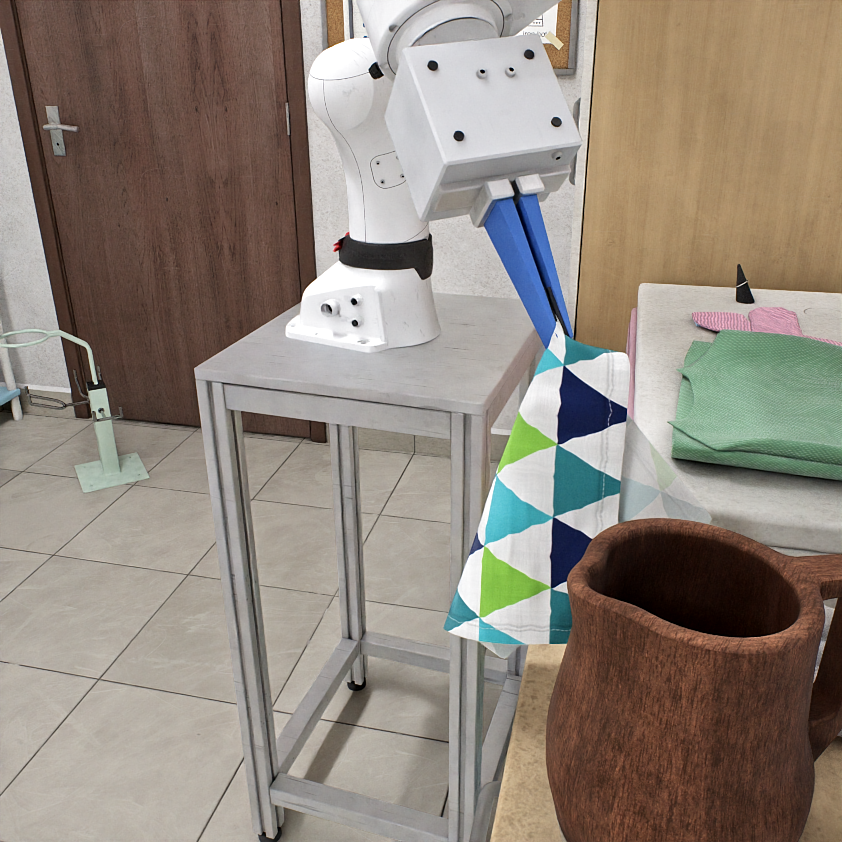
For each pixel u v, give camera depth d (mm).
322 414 1054
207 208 2643
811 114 1244
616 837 385
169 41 2459
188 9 2409
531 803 482
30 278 2906
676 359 1029
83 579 2159
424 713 1719
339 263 1168
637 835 377
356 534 1624
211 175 2596
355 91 970
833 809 477
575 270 1423
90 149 2658
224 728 1687
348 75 965
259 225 2624
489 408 1004
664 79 1272
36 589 2121
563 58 2214
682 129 1294
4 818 1496
